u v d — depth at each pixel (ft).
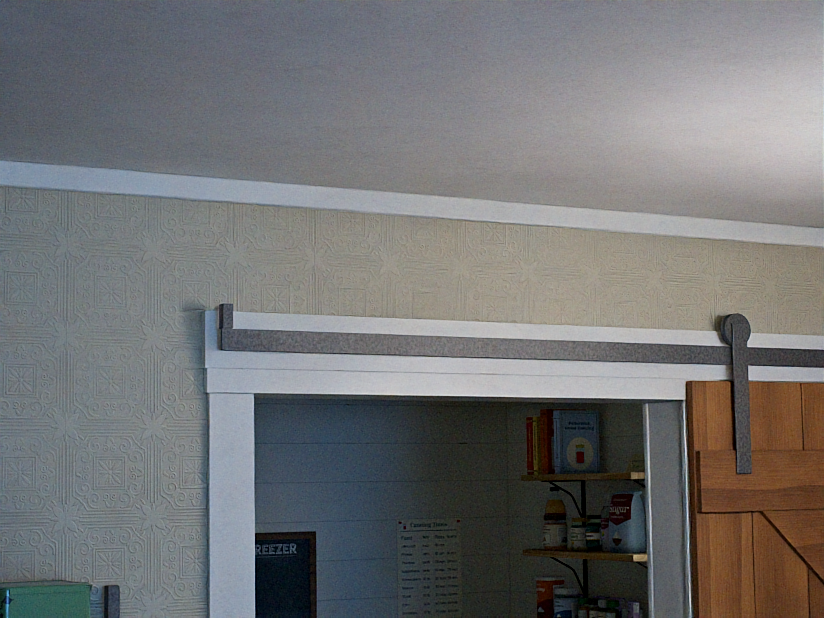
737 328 11.427
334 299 10.172
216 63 7.195
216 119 8.286
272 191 9.978
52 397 9.248
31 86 7.548
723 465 11.264
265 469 19.372
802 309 12.016
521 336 10.733
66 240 9.381
